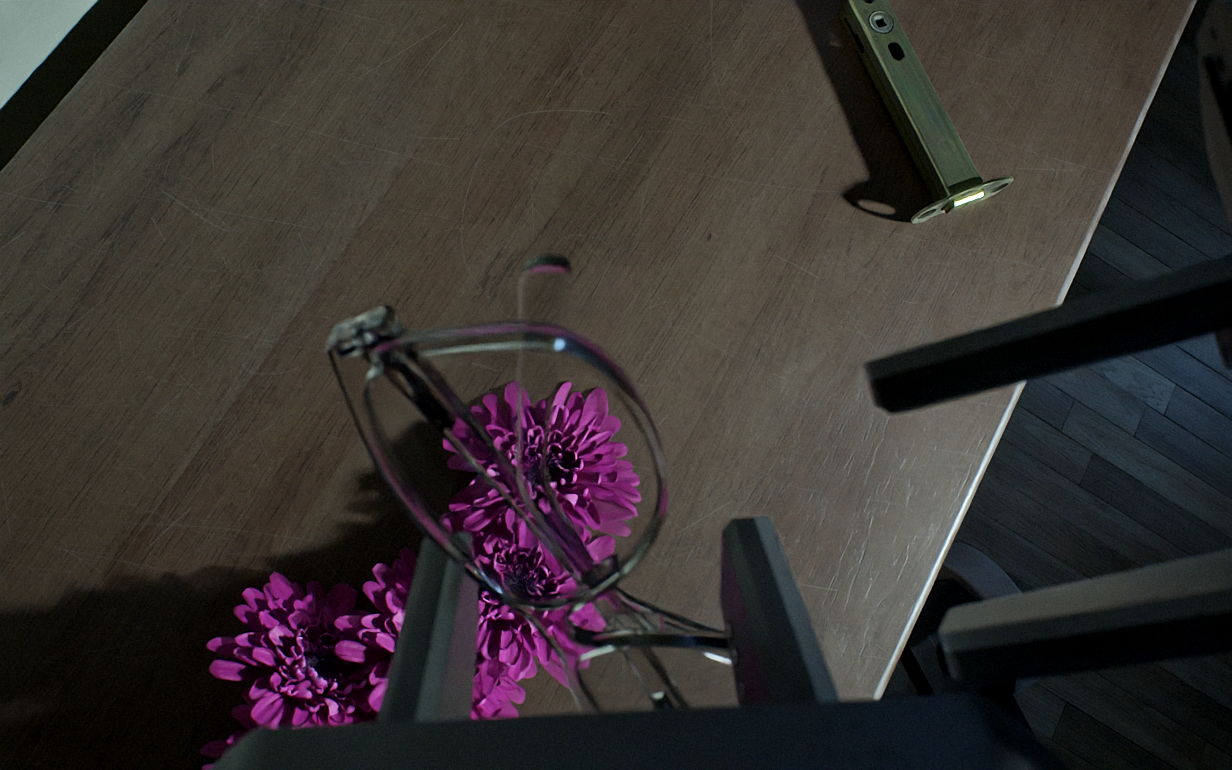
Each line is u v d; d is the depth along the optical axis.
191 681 0.408
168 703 0.405
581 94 0.498
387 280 0.460
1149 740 1.367
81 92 0.457
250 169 0.462
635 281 0.480
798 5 0.531
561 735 0.117
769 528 0.179
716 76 0.513
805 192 0.506
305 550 0.427
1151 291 0.136
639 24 0.513
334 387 0.445
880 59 0.512
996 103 0.537
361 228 0.464
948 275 0.508
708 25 0.519
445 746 0.116
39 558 0.409
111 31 0.507
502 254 0.472
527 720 0.119
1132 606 0.138
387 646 0.382
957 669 0.150
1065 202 0.530
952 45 0.541
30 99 0.479
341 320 0.453
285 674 0.366
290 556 0.426
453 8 0.498
